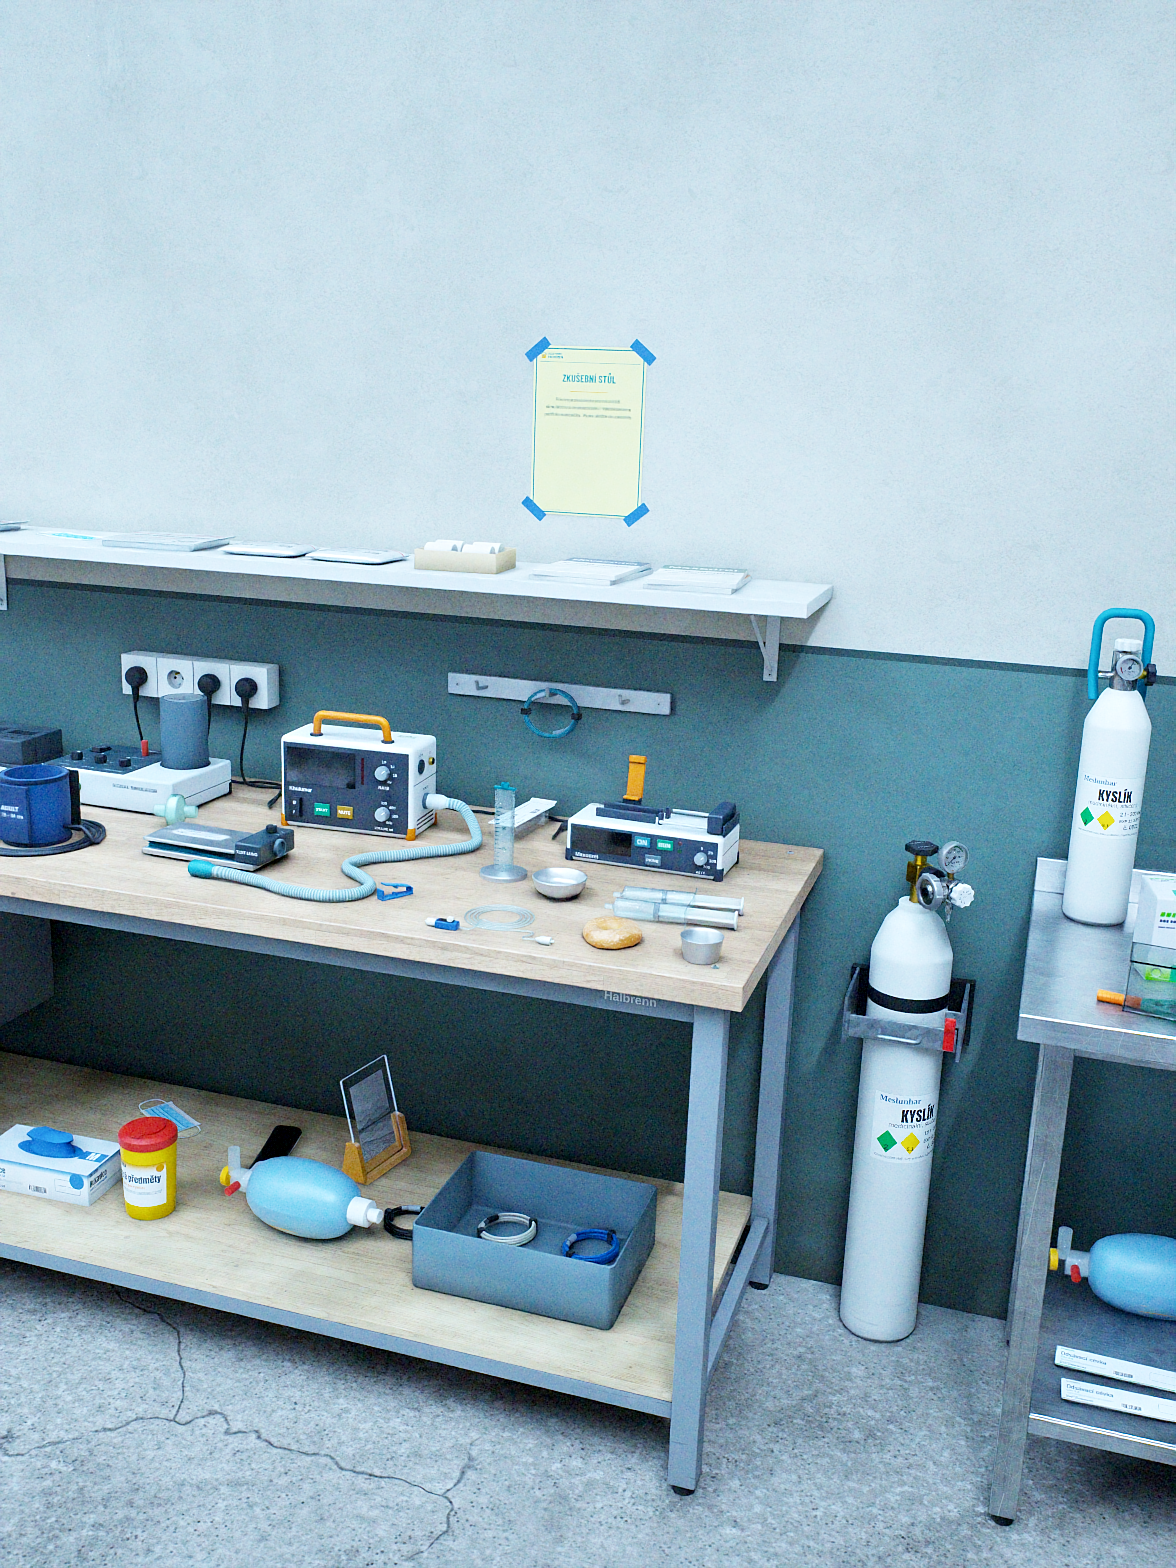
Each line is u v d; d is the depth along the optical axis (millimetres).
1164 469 2437
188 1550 2232
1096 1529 2338
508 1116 3094
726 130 2527
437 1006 3087
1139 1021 2090
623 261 2628
